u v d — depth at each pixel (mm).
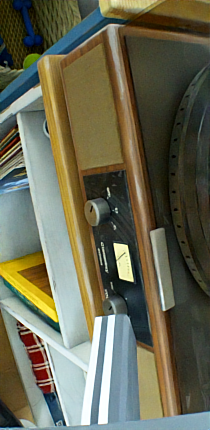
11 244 889
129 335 146
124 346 137
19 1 887
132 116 291
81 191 392
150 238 308
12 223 888
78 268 409
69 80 339
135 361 149
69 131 380
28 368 925
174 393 336
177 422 90
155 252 284
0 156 672
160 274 287
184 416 91
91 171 351
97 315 411
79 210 391
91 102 318
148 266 312
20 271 803
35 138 523
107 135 311
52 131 382
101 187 339
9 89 707
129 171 302
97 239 369
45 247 544
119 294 359
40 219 535
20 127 517
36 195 529
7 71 741
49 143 537
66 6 849
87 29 446
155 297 316
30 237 918
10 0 904
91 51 299
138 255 318
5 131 669
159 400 345
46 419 960
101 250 367
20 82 655
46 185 537
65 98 359
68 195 387
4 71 737
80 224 393
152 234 282
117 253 341
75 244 400
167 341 326
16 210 893
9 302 851
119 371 125
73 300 572
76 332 578
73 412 698
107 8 368
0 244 872
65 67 344
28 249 916
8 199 880
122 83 285
